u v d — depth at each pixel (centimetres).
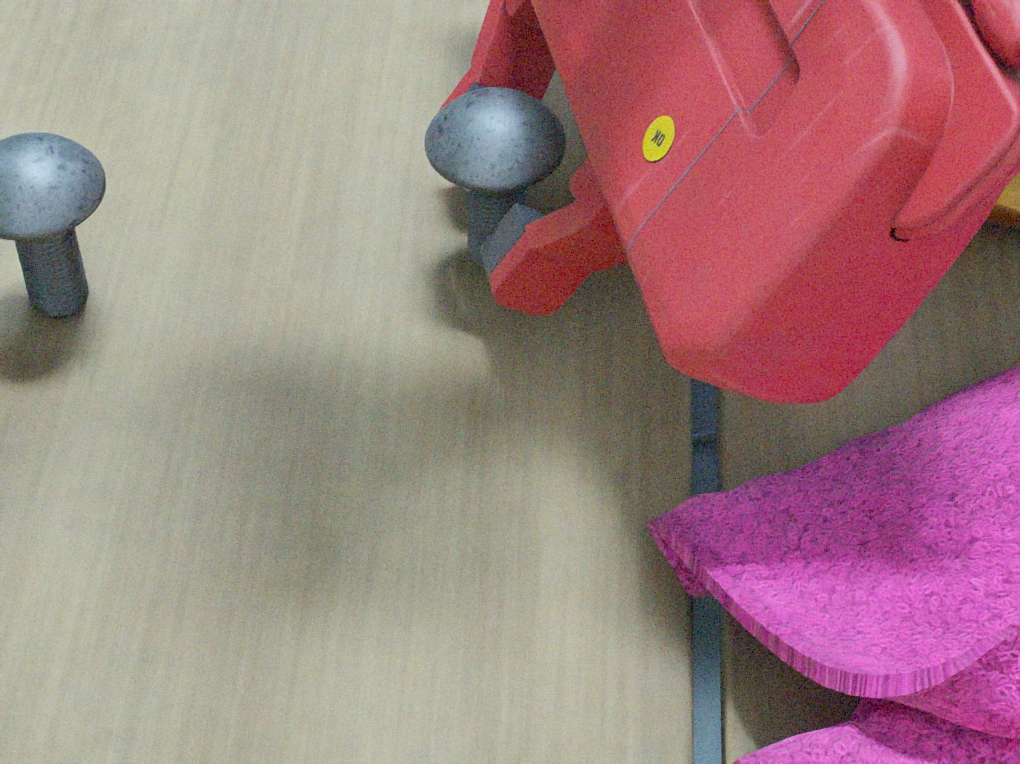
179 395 45.2
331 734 39.4
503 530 42.7
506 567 42.0
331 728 39.5
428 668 40.4
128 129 51.1
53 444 44.3
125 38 53.5
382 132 51.0
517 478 43.6
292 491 43.4
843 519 40.0
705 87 38.5
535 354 46.0
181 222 48.9
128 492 43.4
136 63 52.8
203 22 54.0
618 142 40.3
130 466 43.8
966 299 47.1
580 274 44.6
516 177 44.2
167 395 45.2
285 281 47.6
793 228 35.5
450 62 52.8
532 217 44.5
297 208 49.2
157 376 45.6
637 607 41.3
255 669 40.4
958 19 35.3
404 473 43.7
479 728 39.5
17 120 51.4
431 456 44.0
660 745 39.2
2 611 41.3
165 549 42.4
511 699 39.9
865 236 35.5
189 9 54.3
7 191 43.2
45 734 39.4
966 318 46.7
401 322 46.7
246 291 47.3
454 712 39.7
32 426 44.6
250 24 53.9
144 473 43.7
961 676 34.5
